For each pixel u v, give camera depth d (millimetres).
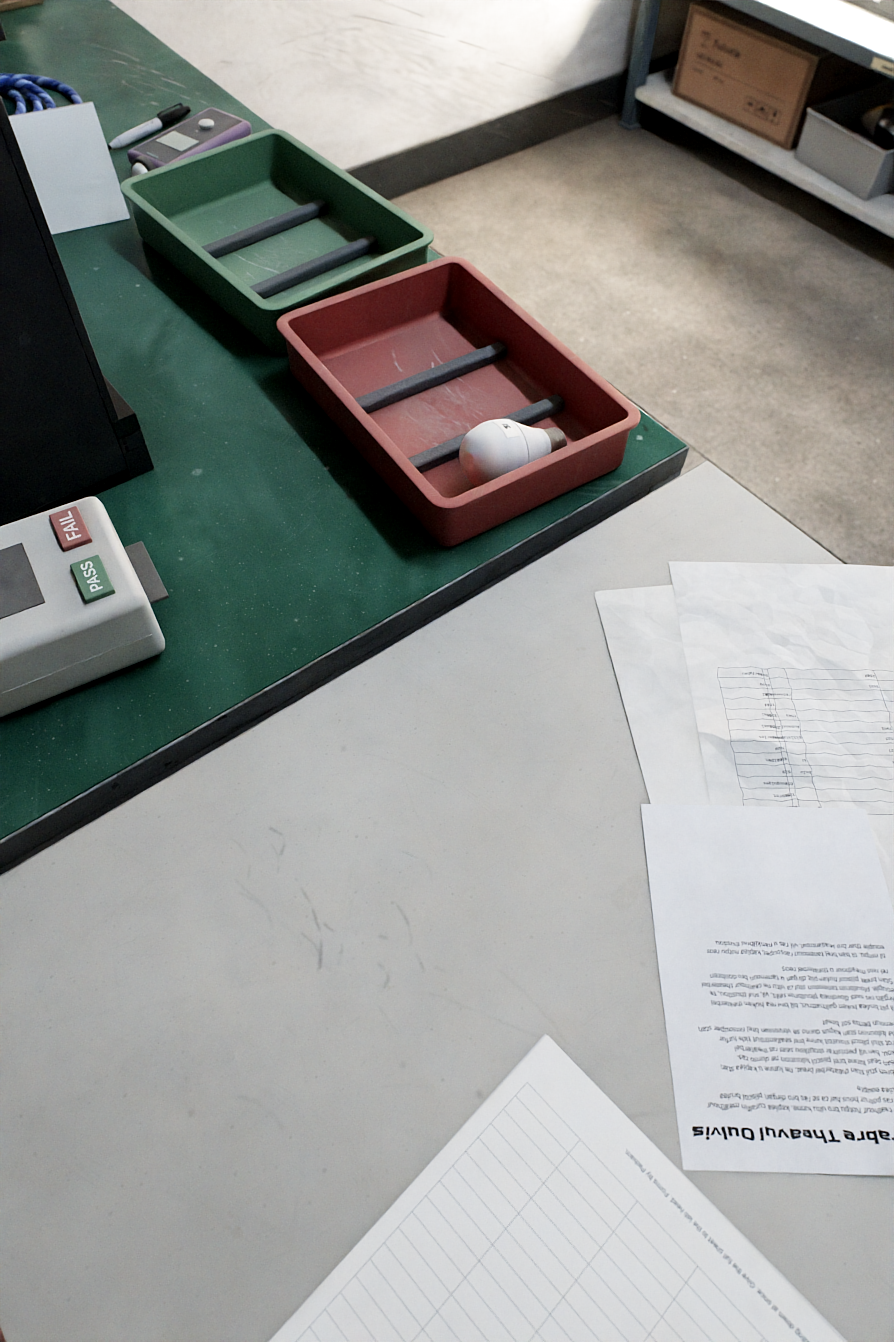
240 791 589
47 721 617
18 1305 433
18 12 1270
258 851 565
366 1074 492
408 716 623
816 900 550
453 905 547
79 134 924
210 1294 436
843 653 658
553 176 2529
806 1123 482
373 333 854
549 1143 472
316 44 2052
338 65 2117
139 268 925
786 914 545
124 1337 426
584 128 2690
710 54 2429
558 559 708
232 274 827
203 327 871
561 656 655
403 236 901
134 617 598
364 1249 445
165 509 732
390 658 651
